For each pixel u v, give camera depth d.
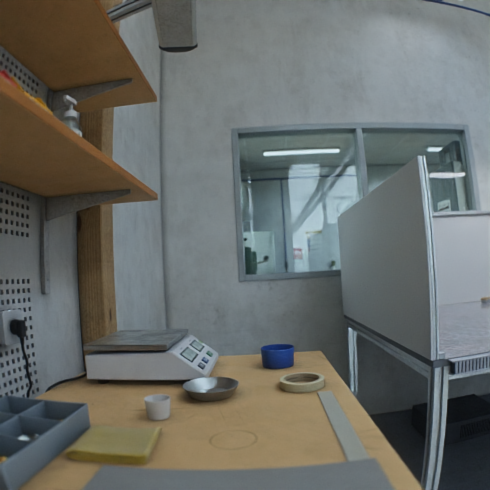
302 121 2.501
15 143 0.604
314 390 0.775
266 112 2.514
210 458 0.493
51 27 0.748
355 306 1.978
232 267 2.457
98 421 0.631
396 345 1.348
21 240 0.937
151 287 2.167
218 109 2.527
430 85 2.489
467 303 2.222
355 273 1.949
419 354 1.111
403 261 1.239
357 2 2.550
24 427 0.514
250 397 0.764
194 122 2.526
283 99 2.516
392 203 1.316
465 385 2.349
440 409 1.026
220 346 2.428
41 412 0.587
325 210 6.967
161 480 0.420
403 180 1.189
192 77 2.549
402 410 2.199
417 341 1.127
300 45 2.538
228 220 2.477
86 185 0.960
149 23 2.241
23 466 0.380
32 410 0.560
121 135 1.766
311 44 2.536
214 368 1.029
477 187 2.426
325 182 6.999
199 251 2.471
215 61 2.551
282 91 2.520
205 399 0.745
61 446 0.488
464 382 2.350
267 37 2.551
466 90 2.478
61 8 0.685
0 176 0.785
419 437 1.773
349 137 5.434
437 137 5.403
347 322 2.283
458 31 2.512
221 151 2.507
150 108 2.292
